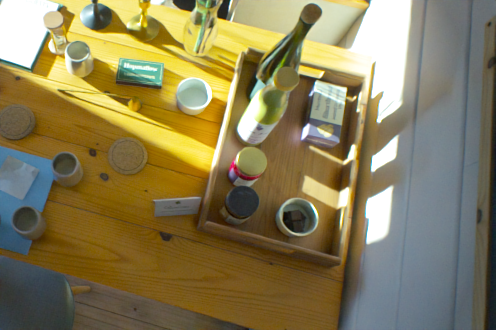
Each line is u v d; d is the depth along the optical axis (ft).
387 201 2.973
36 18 3.841
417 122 2.870
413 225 2.607
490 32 2.300
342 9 4.466
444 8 2.912
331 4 4.445
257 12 4.835
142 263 3.239
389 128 3.224
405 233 2.671
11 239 3.275
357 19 4.536
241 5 4.803
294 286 3.195
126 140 3.512
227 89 3.677
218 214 3.327
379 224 2.997
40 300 3.966
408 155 2.862
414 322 2.358
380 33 3.857
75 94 3.656
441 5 2.961
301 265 3.240
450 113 2.536
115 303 5.519
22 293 3.983
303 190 3.387
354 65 3.751
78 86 3.679
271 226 3.301
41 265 3.232
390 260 2.743
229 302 3.159
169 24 3.867
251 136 3.303
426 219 2.496
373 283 2.871
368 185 3.307
